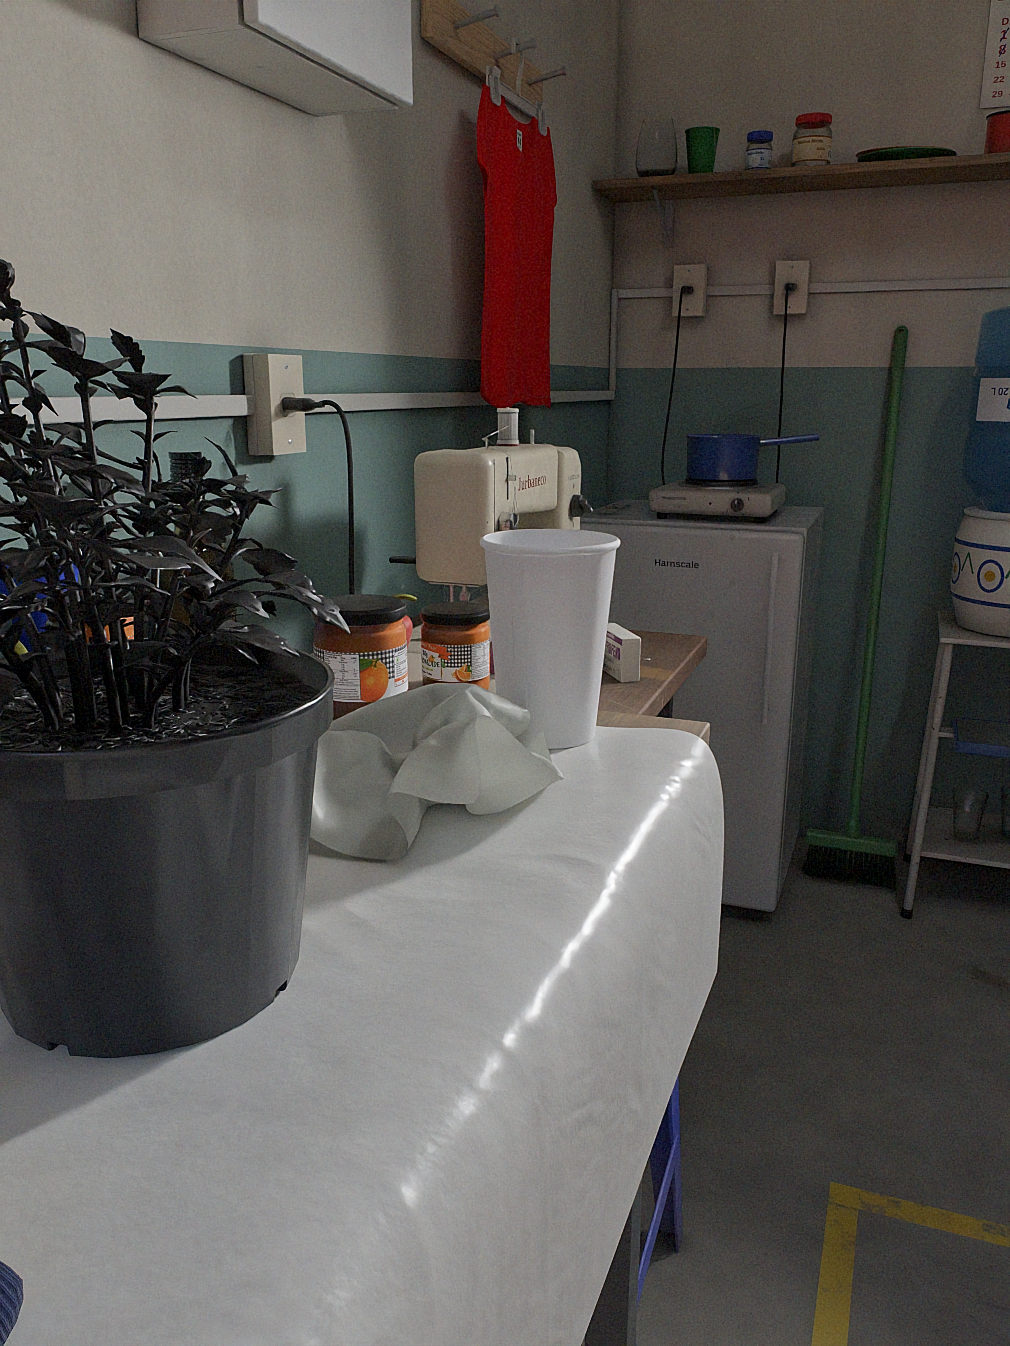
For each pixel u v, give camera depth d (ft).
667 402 8.348
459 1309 1.018
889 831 8.551
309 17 3.331
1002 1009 6.384
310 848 1.752
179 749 1.069
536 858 1.690
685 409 8.312
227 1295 0.871
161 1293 0.878
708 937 2.265
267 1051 1.215
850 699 8.405
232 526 1.242
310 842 1.775
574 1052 1.355
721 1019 6.277
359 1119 1.078
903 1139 5.280
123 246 3.266
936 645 8.074
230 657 1.496
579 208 7.335
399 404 4.990
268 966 1.276
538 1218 1.232
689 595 6.925
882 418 7.820
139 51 3.251
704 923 2.198
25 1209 0.986
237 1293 0.873
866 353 7.752
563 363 7.329
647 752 2.171
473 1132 1.111
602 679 4.249
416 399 5.152
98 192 3.148
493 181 5.405
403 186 4.919
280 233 4.037
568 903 1.547
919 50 7.178
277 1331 0.844
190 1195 0.992
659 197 7.849
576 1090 1.356
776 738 6.951
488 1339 1.092
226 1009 1.239
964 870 8.217
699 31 7.627
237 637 1.005
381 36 3.757
